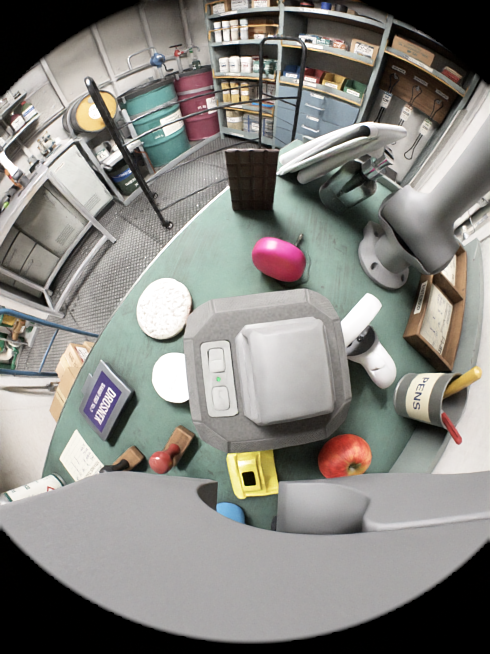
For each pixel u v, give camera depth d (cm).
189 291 27.3
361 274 27.5
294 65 68.9
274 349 9.3
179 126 129.6
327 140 18.2
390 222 19.9
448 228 13.2
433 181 66.5
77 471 19.2
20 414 38.7
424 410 15.9
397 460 19.7
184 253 28.8
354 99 68.9
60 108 46.1
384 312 26.0
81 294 127.9
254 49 68.2
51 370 111.6
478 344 17.1
